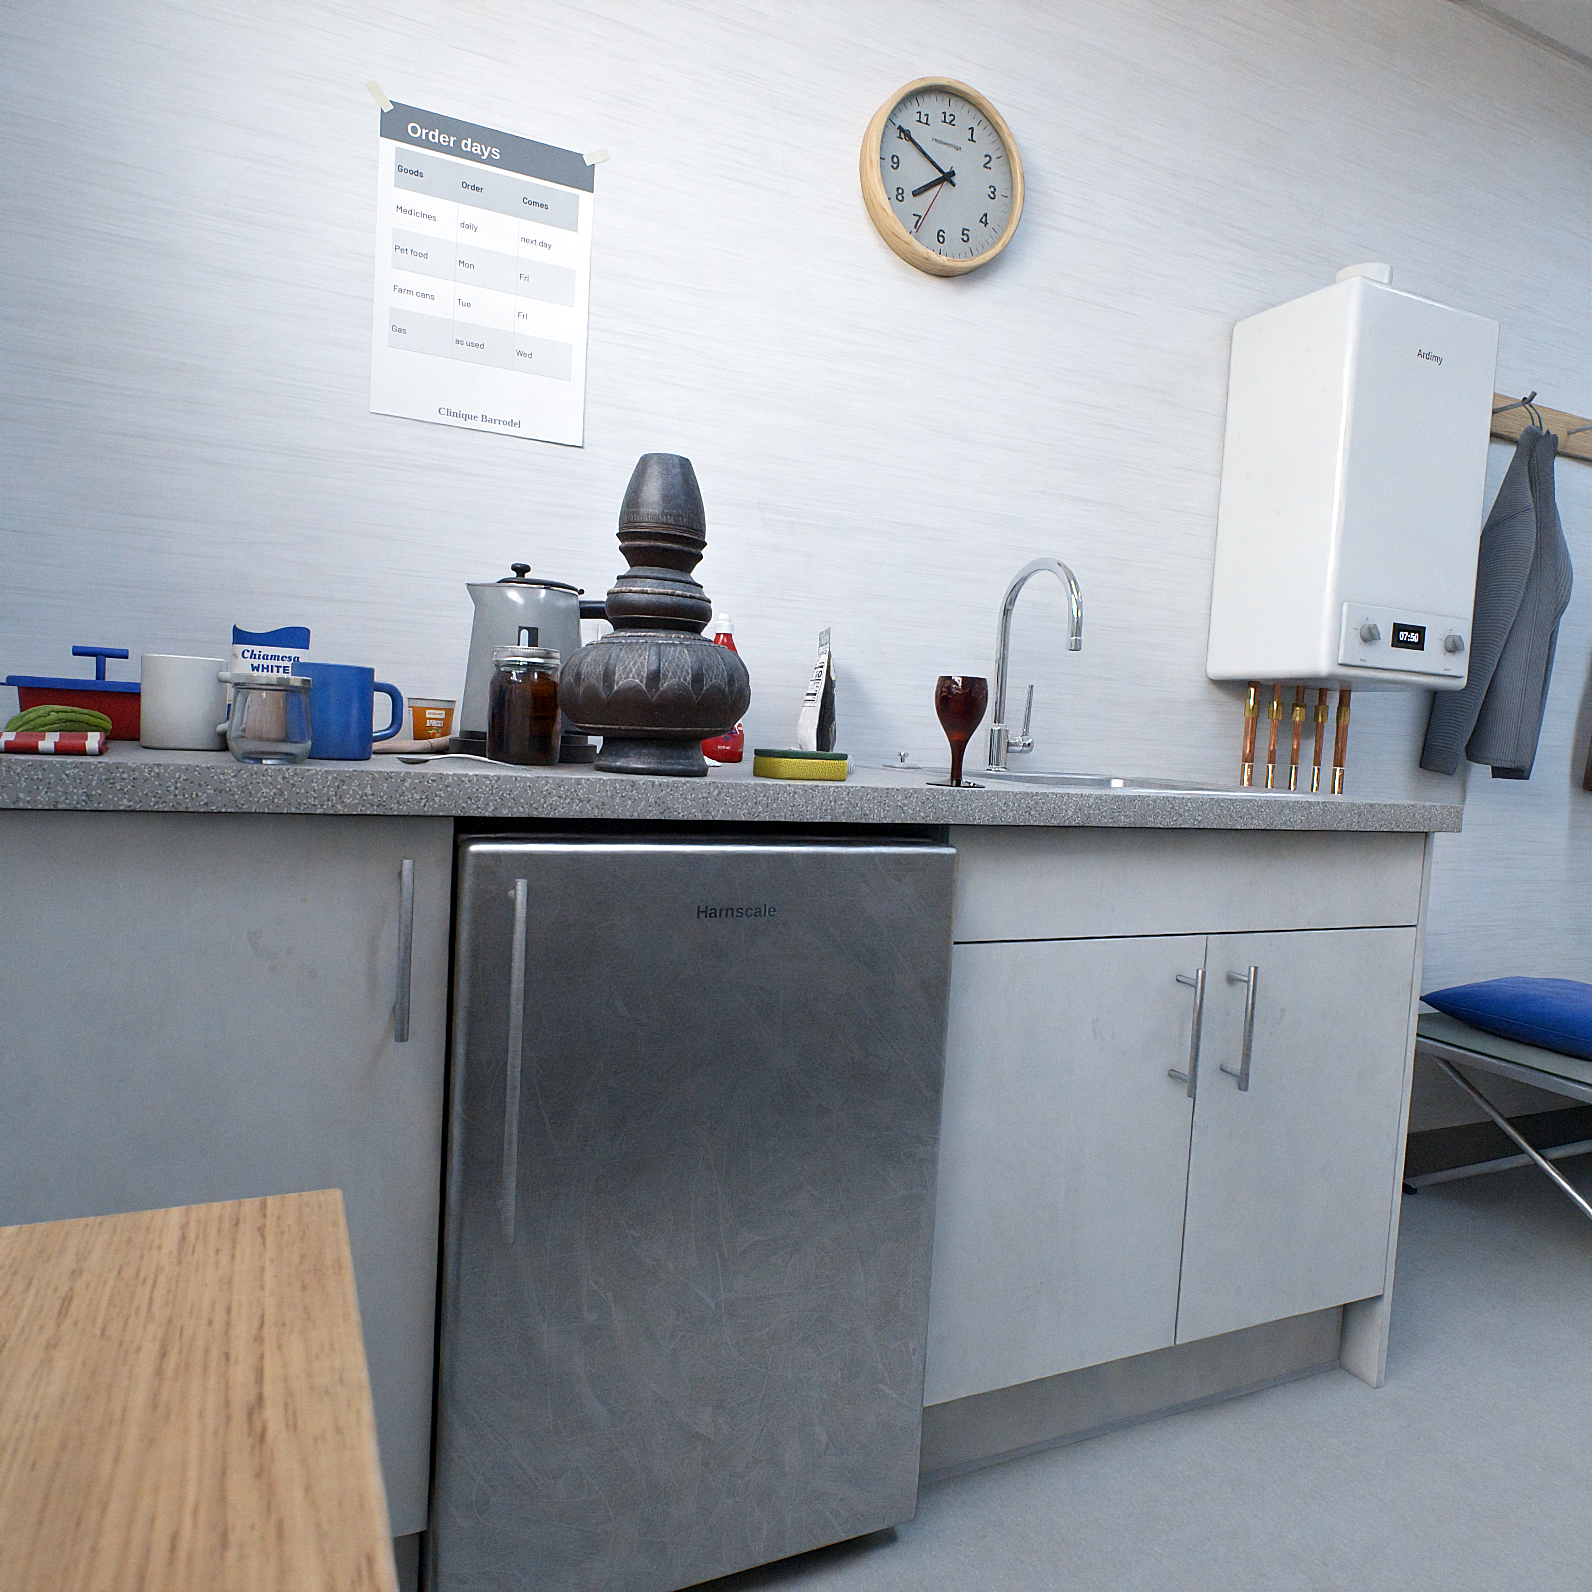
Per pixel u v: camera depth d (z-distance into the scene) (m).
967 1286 1.359
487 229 1.573
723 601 1.770
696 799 1.115
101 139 1.375
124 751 1.056
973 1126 1.343
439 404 1.564
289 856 0.997
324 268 1.491
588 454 1.660
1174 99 2.068
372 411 1.528
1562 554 2.392
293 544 1.502
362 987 1.033
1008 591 1.887
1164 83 2.055
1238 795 1.520
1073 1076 1.403
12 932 0.913
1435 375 2.008
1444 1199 2.469
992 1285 1.375
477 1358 1.066
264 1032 1.000
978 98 1.841
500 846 1.039
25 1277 0.427
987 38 1.890
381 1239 1.058
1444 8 2.349
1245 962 1.515
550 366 1.625
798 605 1.826
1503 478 2.552
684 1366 1.160
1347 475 1.935
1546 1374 1.777
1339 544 1.941
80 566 1.401
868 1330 1.254
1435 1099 2.629
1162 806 1.377
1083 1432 1.543
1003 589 1.994
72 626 1.403
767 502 1.788
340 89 1.482
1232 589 2.141
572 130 1.613
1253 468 2.102
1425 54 2.336
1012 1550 1.325
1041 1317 1.413
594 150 1.628
